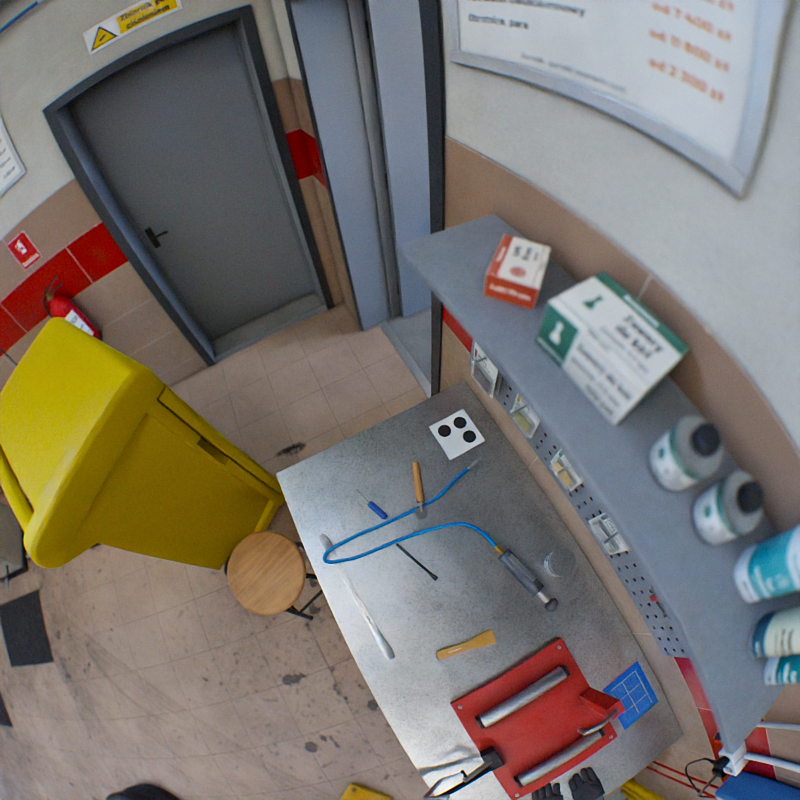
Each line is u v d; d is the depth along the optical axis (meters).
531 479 1.022
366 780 1.162
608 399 0.395
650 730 0.558
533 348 0.476
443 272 0.569
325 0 0.854
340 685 1.458
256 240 2.249
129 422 0.902
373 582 0.925
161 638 1.598
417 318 2.574
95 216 1.364
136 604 1.704
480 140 0.567
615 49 0.232
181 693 1.426
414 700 0.747
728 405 0.342
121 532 0.987
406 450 1.115
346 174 1.588
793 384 0.234
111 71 0.851
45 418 0.840
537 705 0.680
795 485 0.246
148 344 2.140
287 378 2.425
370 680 0.786
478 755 0.640
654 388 0.414
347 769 1.204
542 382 0.448
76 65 0.704
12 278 1.256
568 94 0.338
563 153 0.423
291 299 2.793
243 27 1.010
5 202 0.954
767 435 0.287
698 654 0.244
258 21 1.015
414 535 0.973
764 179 0.174
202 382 2.498
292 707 1.402
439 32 0.449
